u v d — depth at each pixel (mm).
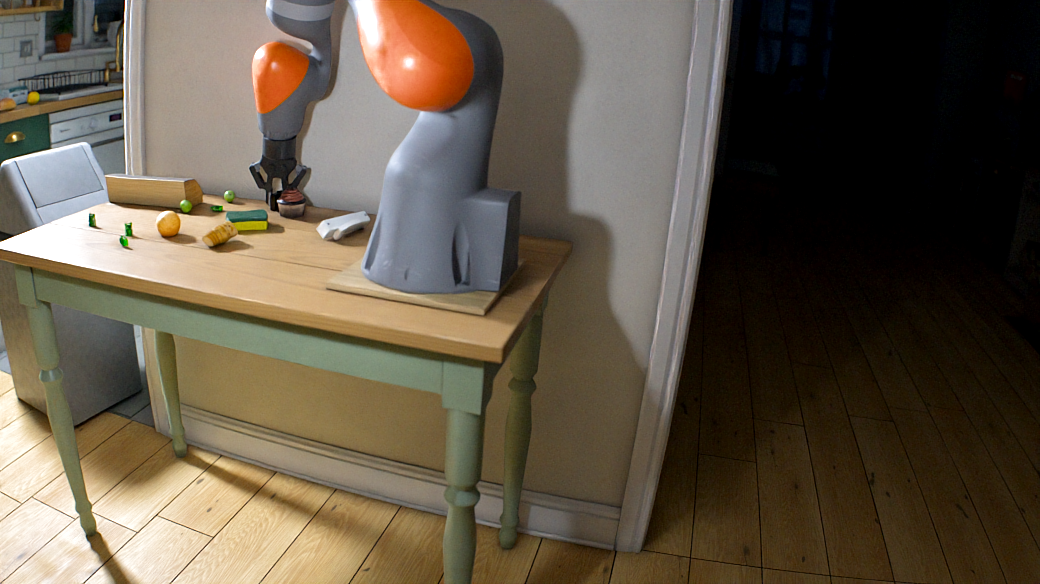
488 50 1092
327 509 1820
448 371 1092
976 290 4075
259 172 1570
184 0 1581
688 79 1354
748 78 9850
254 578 1537
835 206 6038
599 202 1501
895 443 2284
